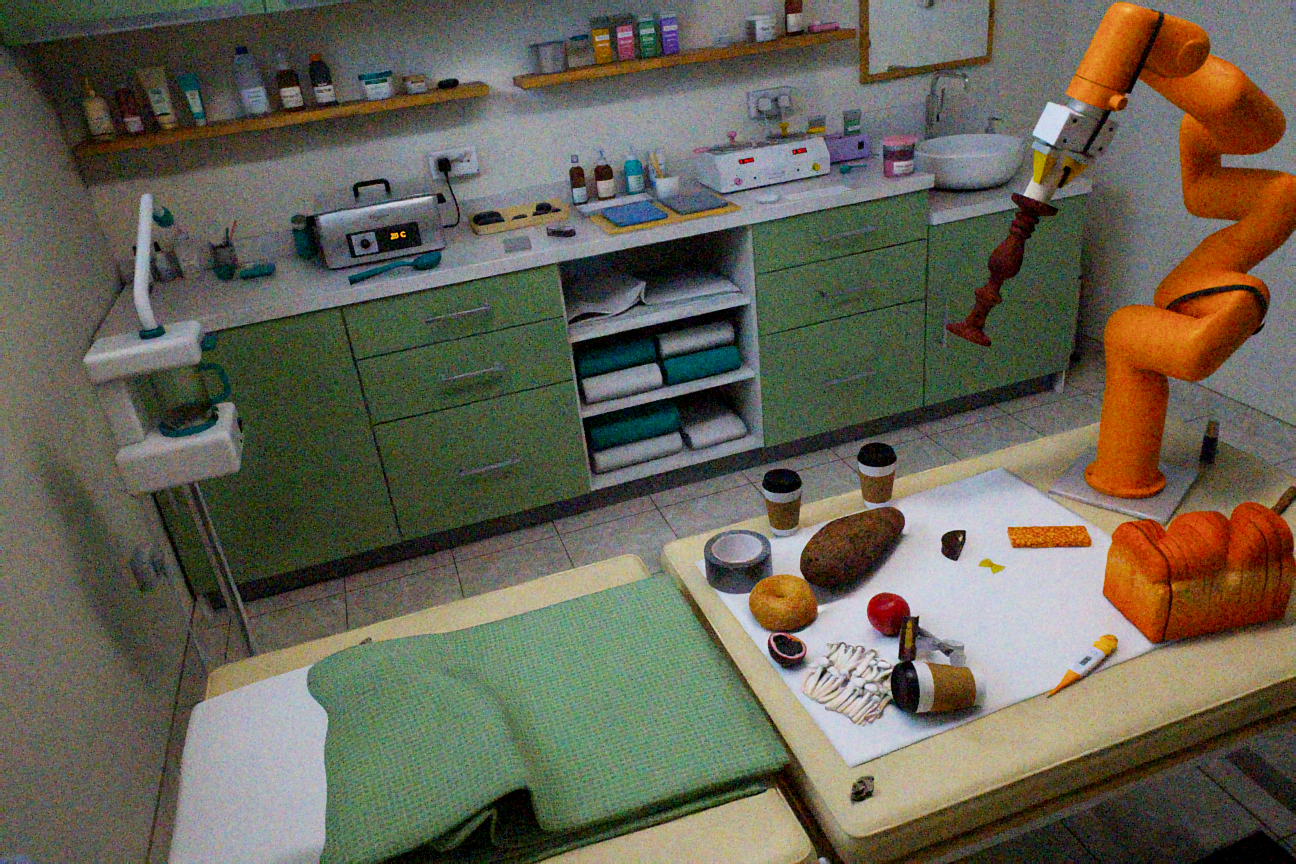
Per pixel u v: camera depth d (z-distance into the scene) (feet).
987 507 5.303
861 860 3.534
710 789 3.700
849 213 9.406
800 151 9.811
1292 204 4.842
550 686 4.281
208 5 7.591
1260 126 4.693
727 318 10.312
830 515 5.419
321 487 8.810
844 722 3.982
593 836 3.584
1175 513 5.066
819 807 3.697
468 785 3.541
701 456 10.104
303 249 9.272
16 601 5.307
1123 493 5.175
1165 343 4.707
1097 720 3.850
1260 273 9.545
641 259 10.682
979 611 4.521
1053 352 10.941
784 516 5.173
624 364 9.666
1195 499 5.161
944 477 5.651
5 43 7.278
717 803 3.670
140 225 6.147
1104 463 5.246
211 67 8.676
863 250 9.623
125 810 6.115
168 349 5.594
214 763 3.887
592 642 4.520
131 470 5.720
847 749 3.849
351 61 9.016
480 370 8.849
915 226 9.702
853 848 3.522
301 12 8.727
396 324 8.430
